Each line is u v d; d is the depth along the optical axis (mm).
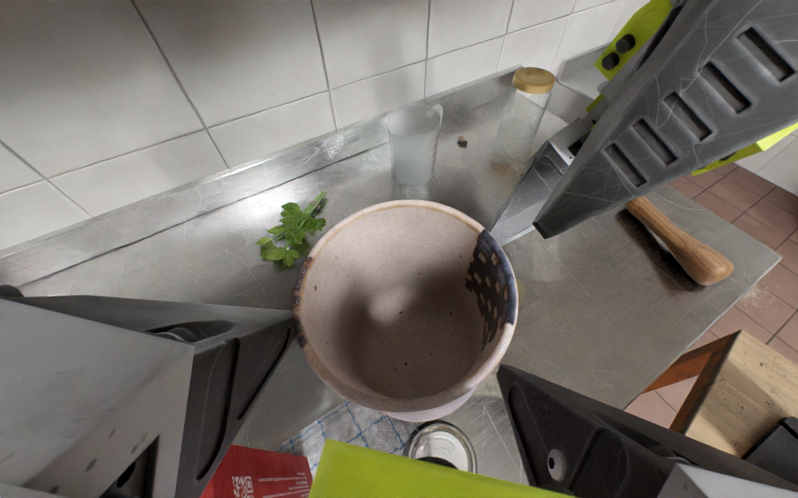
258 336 68
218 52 422
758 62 51
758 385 421
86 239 476
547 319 436
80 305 53
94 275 483
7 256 435
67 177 426
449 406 118
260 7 413
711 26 53
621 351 410
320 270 109
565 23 740
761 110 53
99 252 500
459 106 711
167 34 382
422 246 131
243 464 198
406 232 125
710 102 55
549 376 393
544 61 792
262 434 359
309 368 400
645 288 463
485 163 627
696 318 435
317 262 106
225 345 55
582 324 432
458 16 577
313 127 573
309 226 531
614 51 125
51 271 480
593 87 830
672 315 438
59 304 50
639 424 71
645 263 488
